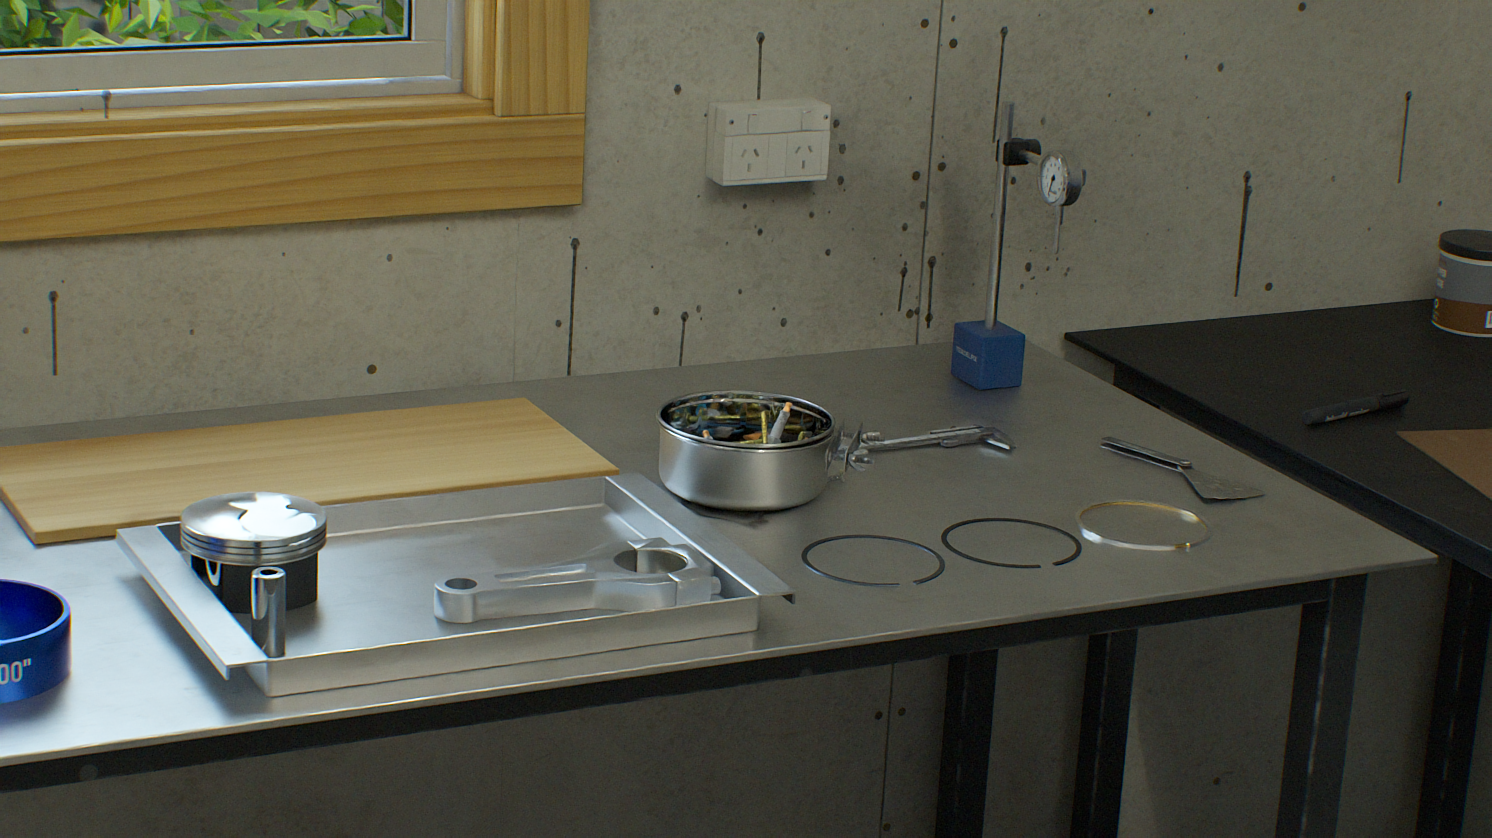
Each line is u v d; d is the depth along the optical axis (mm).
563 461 2654
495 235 2865
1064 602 2422
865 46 2986
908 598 2411
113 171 2657
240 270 2759
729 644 2297
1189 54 3166
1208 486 2711
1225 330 3229
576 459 2662
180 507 2488
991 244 2956
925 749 3287
